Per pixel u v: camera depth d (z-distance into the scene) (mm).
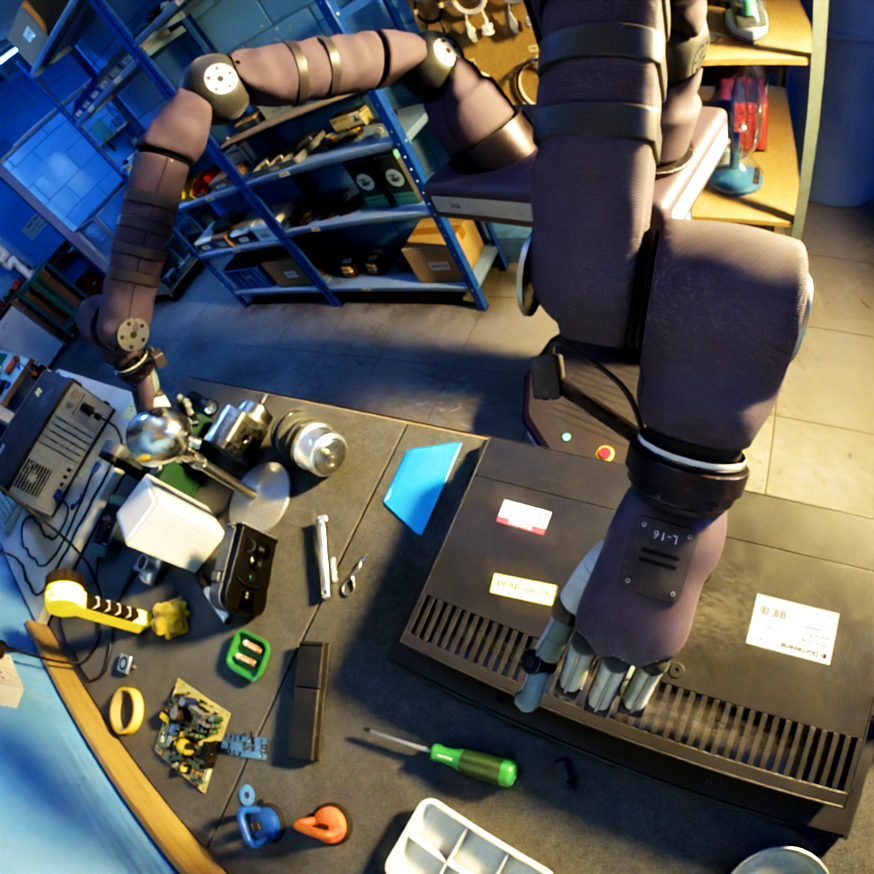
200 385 1113
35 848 356
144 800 556
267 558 717
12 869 305
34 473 1052
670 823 367
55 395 1103
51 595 616
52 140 2720
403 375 1994
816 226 1535
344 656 604
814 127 770
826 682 328
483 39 1179
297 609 671
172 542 726
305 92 542
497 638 516
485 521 553
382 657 583
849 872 268
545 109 178
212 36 1429
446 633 503
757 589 396
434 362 1960
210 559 795
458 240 1819
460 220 1839
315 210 1983
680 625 217
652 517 228
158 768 614
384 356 2105
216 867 493
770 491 1187
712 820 352
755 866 306
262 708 607
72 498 1112
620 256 188
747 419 185
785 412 1272
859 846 276
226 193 1900
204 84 457
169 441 592
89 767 579
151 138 458
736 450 198
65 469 1132
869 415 1145
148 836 506
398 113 1497
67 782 510
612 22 143
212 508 861
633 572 226
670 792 383
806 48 676
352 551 685
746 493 444
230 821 529
